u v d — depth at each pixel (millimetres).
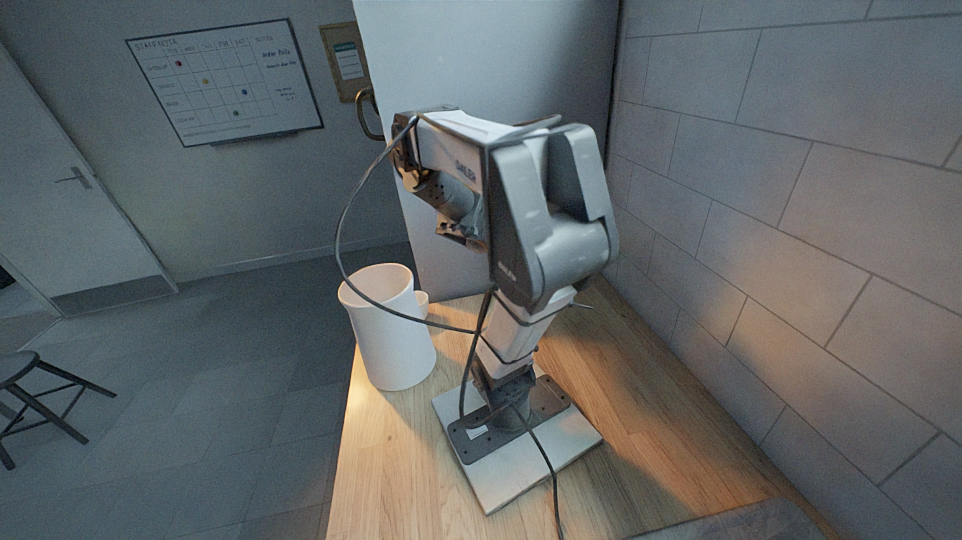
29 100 1995
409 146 408
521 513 446
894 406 316
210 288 2831
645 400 561
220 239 2848
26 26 1977
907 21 261
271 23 2154
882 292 309
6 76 1919
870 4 280
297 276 2834
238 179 2625
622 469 477
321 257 3068
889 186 291
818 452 396
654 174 592
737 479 450
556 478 454
